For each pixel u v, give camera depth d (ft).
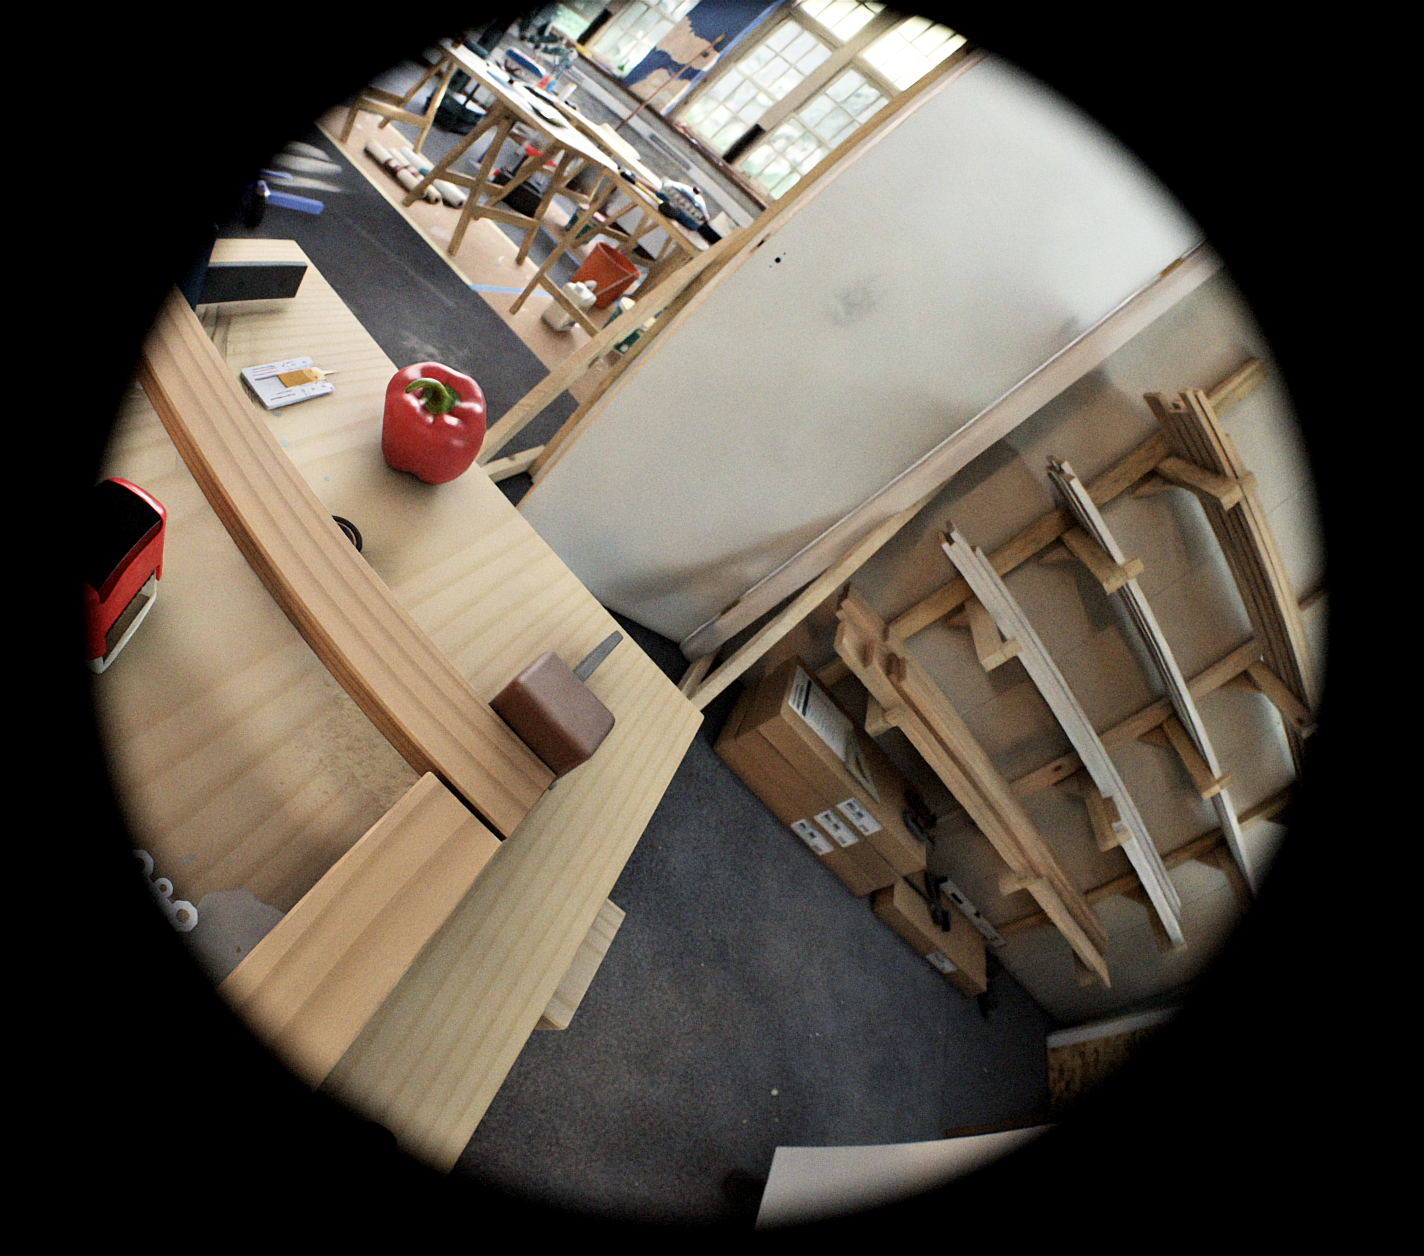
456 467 1.179
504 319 7.324
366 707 0.724
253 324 1.044
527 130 15.129
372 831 0.599
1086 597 4.889
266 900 0.576
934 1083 4.688
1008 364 3.863
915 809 5.862
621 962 3.419
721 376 3.841
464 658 1.079
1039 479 4.620
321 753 0.758
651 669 1.494
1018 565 5.005
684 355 3.693
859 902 5.717
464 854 0.673
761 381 3.896
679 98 13.780
